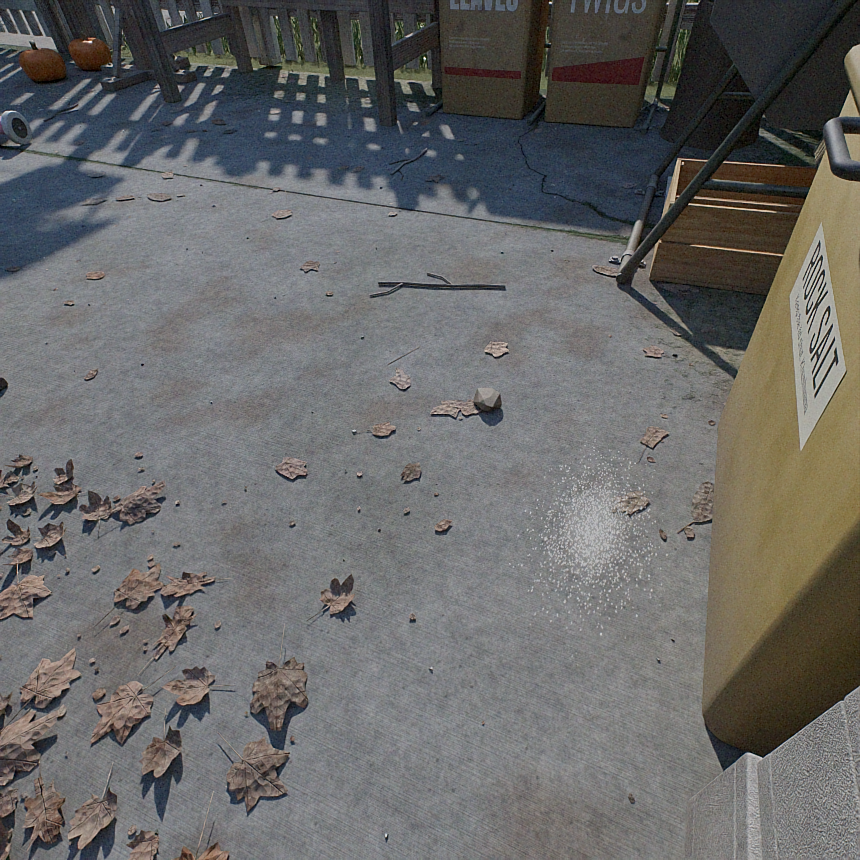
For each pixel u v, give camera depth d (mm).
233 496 974
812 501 481
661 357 1212
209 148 2287
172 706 728
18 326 1383
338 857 611
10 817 652
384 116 2402
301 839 623
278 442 1066
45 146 2345
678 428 1056
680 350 1228
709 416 1077
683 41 3219
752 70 1102
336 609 812
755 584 588
